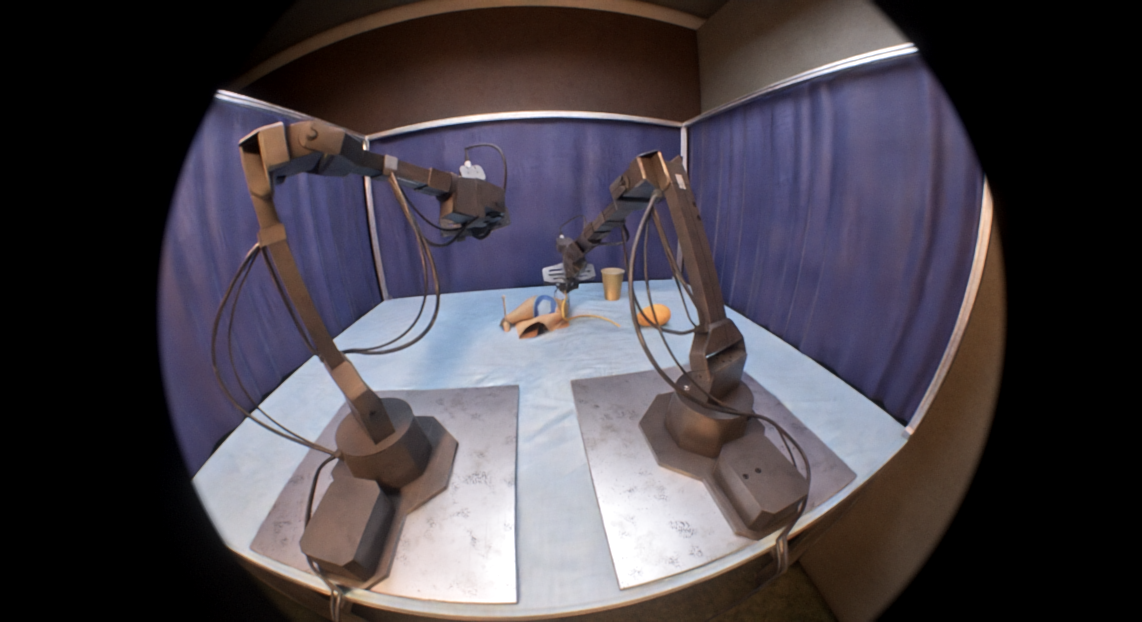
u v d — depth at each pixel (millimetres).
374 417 265
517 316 808
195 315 231
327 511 188
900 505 326
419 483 297
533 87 959
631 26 891
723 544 226
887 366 372
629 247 1245
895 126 267
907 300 322
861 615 274
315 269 657
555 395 522
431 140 929
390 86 821
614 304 994
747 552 216
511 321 799
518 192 1081
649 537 249
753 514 226
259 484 219
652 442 380
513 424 432
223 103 195
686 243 352
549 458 379
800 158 544
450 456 349
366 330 798
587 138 1038
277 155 131
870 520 399
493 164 1009
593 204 1149
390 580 173
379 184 939
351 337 744
